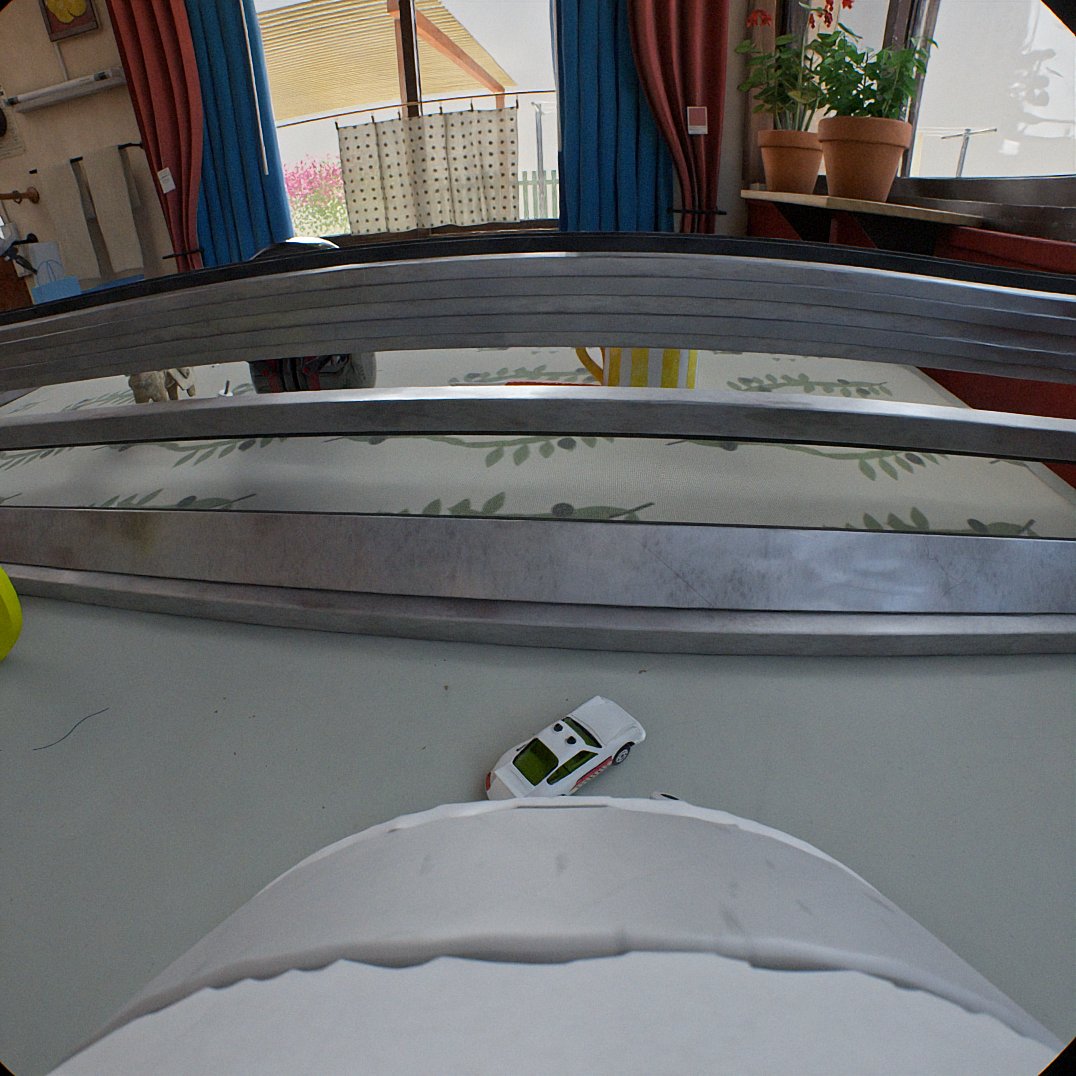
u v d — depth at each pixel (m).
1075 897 0.158
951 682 0.252
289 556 0.316
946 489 0.414
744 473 0.445
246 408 0.434
